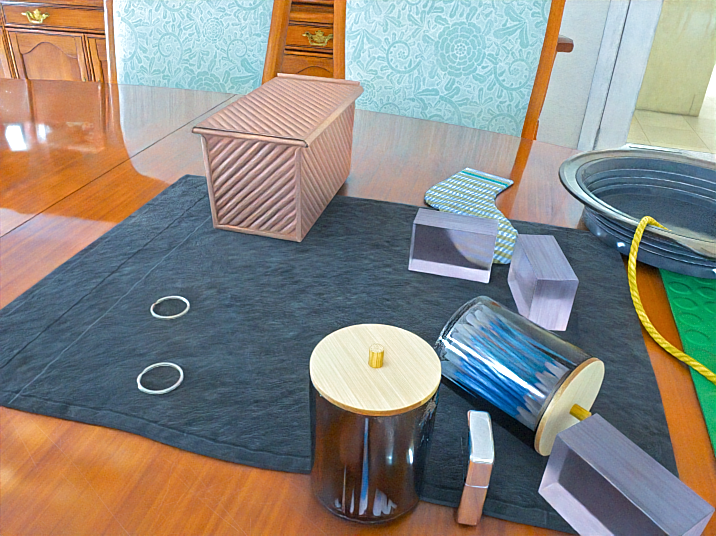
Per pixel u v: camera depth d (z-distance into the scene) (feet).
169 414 1.275
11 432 1.223
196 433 1.232
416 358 1.025
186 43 3.950
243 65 3.892
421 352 1.039
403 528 1.074
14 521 1.045
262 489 1.134
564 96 8.113
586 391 1.192
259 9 3.787
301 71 7.308
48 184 2.306
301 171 1.819
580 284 1.806
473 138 2.995
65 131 2.846
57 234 1.962
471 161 2.710
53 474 1.138
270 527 1.064
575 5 7.520
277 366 1.426
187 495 1.114
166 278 1.738
